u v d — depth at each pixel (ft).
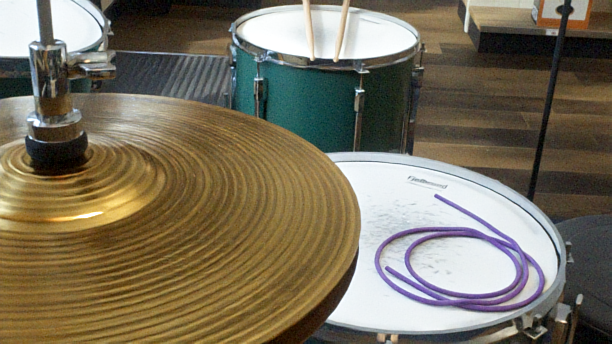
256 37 5.226
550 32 11.517
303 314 1.215
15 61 2.687
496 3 12.462
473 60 11.466
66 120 1.402
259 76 4.987
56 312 1.156
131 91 9.788
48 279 1.213
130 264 1.259
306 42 5.179
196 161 1.579
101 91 9.736
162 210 1.397
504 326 2.406
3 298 1.174
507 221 2.987
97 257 1.266
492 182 3.199
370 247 2.783
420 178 3.270
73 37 3.068
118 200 1.377
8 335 1.115
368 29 5.496
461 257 2.752
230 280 1.257
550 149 8.852
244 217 1.413
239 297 1.226
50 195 1.348
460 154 8.633
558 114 9.779
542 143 6.661
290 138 1.773
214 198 1.455
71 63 1.366
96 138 1.542
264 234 1.376
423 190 3.178
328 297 1.343
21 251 1.265
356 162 3.377
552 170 8.383
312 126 5.019
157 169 1.507
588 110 9.940
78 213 1.336
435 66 11.160
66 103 1.393
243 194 1.484
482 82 10.669
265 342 1.157
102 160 1.445
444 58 11.488
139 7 12.678
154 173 1.483
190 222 1.374
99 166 1.425
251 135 1.754
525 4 12.456
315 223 1.436
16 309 1.157
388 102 5.103
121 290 1.207
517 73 11.052
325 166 1.657
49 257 1.257
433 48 11.878
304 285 1.275
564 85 10.706
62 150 1.395
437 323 2.418
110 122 1.737
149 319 1.162
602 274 3.414
